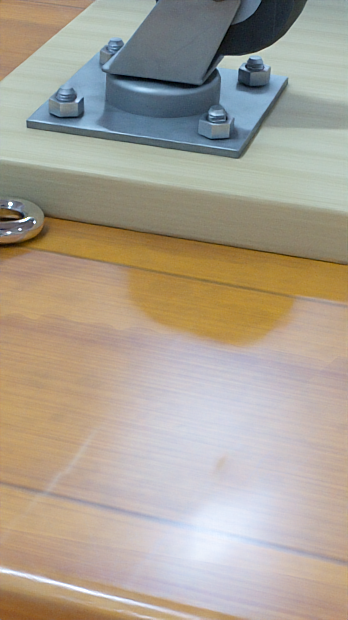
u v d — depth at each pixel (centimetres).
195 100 46.7
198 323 39.3
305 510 32.2
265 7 44.9
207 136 45.2
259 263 42.6
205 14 45.0
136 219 43.9
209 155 44.9
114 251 42.9
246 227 42.9
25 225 42.9
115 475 33.1
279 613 29.2
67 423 34.9
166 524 31.6
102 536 31.2
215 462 33.7
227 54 46.0
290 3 44.6
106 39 54.1
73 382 36.5
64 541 31.0
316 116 48.1
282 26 45.0
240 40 45.6
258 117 47.0
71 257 42.5
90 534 31.2
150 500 32.3
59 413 35.3
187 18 45.2
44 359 37.4
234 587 29.9
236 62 52.4
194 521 31.7
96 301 40.2
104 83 49.3
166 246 43.3
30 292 40.5
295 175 43.8
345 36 55.4
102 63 50.8
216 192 42.7
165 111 46.6
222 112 45.1
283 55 53.3
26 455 33.7
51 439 34.3
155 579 30.0
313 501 32.5
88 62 51.0
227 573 30.2
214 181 43.2
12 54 57.6
